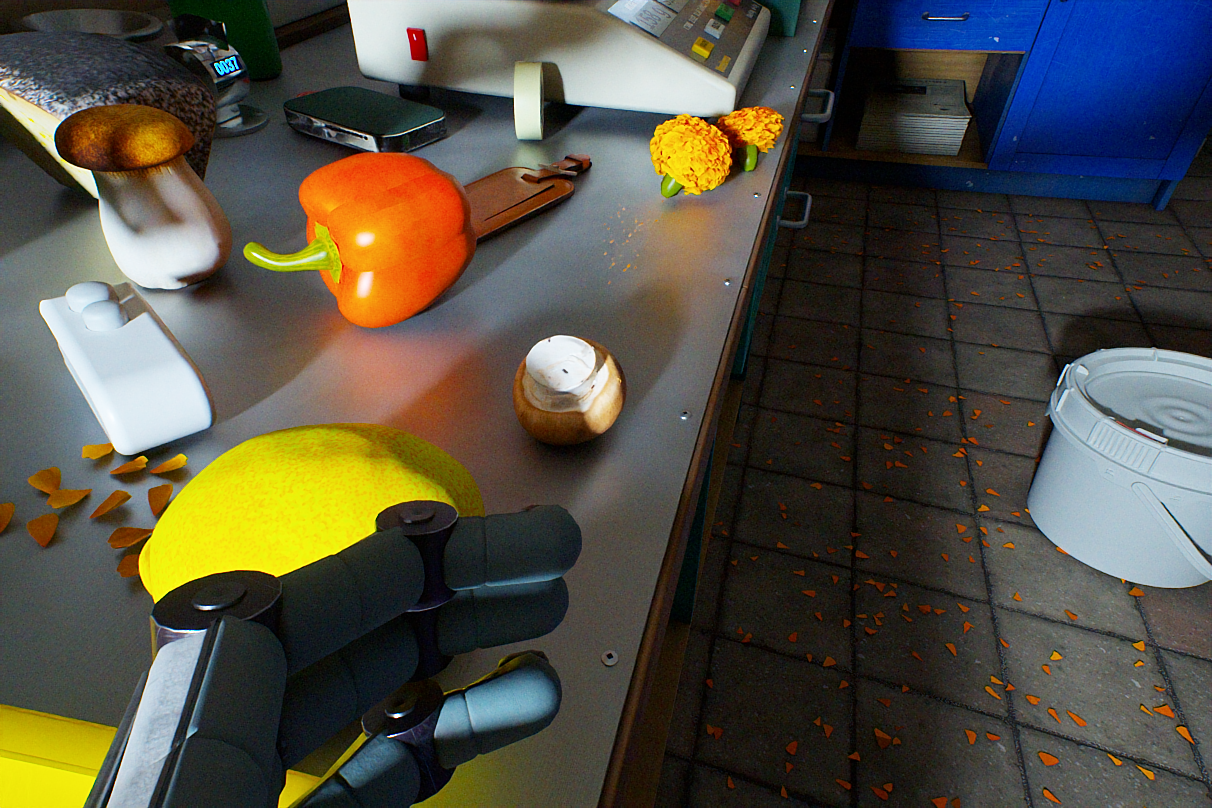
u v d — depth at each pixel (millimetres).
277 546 210
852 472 1554
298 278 453
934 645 1248
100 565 287
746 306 475
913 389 1777
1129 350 1417
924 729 1141
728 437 1462
